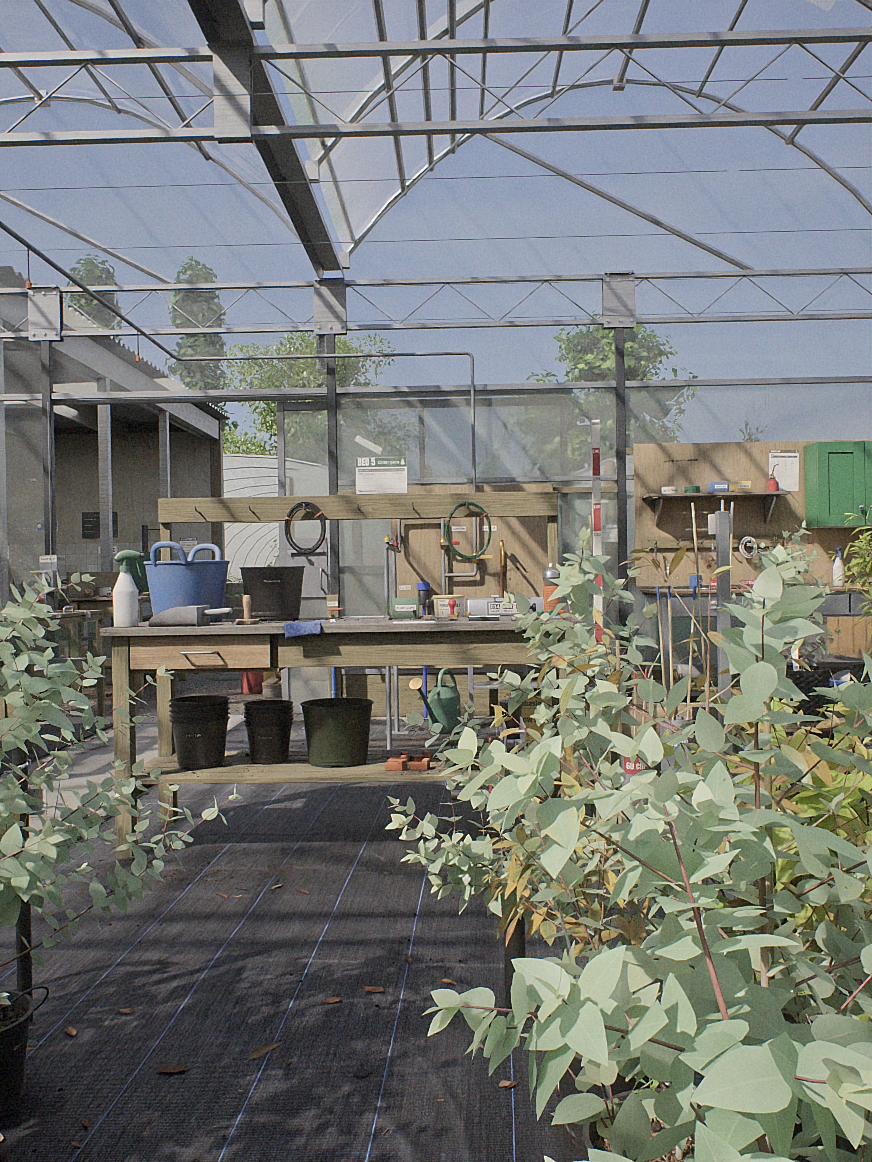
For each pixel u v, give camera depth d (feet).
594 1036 1.805
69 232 22.333
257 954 8.382
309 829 12.473
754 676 2.635
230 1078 6.317
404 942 8.596
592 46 12.295
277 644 11.348
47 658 5.312
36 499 44.485
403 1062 6.485
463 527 22.049
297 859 11.169
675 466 21.933
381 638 11.233
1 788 5.158
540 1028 1.926
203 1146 5.566
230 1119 5.839
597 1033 1.805
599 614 4.216
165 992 7.646
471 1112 5.871
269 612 12.222
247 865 10.975
